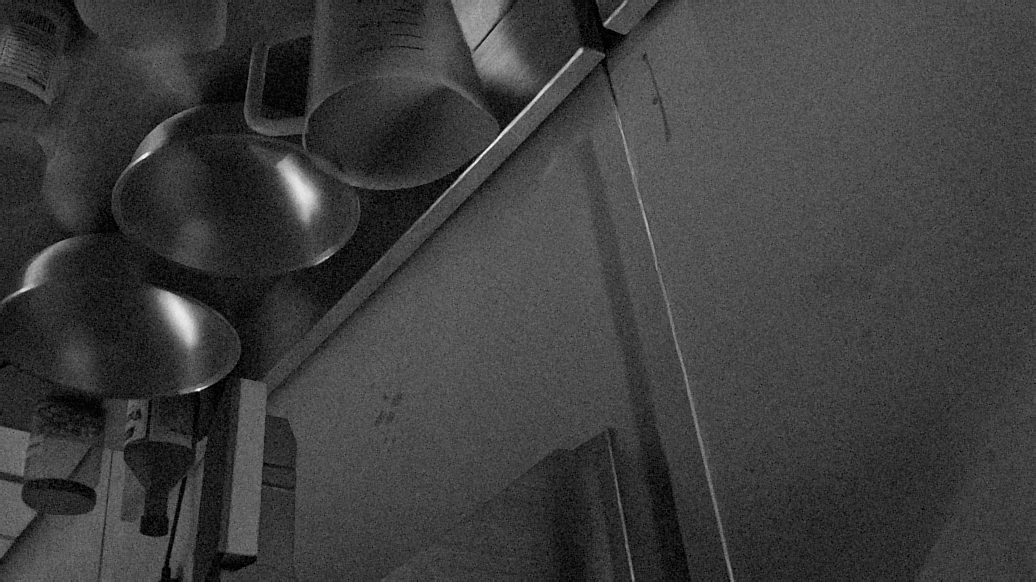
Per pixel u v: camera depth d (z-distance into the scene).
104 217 0.978
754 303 0.507
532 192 0.736
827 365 0.451
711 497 0.485
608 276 0.626
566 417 0.618
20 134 0.675
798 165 0.509
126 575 1.337
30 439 1.246
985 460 0.360
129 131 0.885
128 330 1.076
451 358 0.765
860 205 0.464
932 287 0.412
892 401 0.411
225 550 0.151
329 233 0.883
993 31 0.420
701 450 0.503
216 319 1.034
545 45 0.718
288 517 0.164
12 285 0.935
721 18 0.602
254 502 0.160
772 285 0.500
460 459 0.709
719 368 0.515
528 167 0.752
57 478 1.195
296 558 0.891
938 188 0.425
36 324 1.030
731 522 0.470
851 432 0.425
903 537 0.381
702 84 0.600
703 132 0.586
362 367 0.896
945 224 0.415
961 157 0.418
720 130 0.573
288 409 1.016
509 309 0.715
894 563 0.381
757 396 0.484
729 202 0.548
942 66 0.442
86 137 0.890
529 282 0.703
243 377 1.065
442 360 0.776
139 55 0.817
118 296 1.070
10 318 0.988
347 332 0.947
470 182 0.778
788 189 0.511
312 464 0.925
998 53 0.415
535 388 0.657
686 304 0.554
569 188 0.695
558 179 0.711
